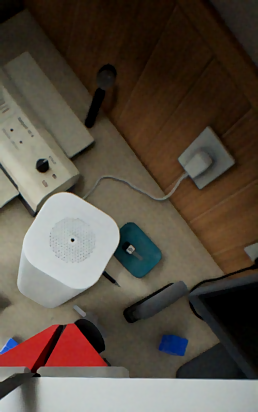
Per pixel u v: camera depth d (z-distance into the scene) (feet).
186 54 1.400
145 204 2.035
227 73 1.309
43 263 1.127
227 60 1.276
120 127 2.021
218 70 1.335
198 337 2.037
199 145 1.600
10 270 1.921
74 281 1.137
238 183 1.595
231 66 1.278
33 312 1.926
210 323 1.670
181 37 1.372
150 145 1.917
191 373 1.984
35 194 1.712
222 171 1.588
